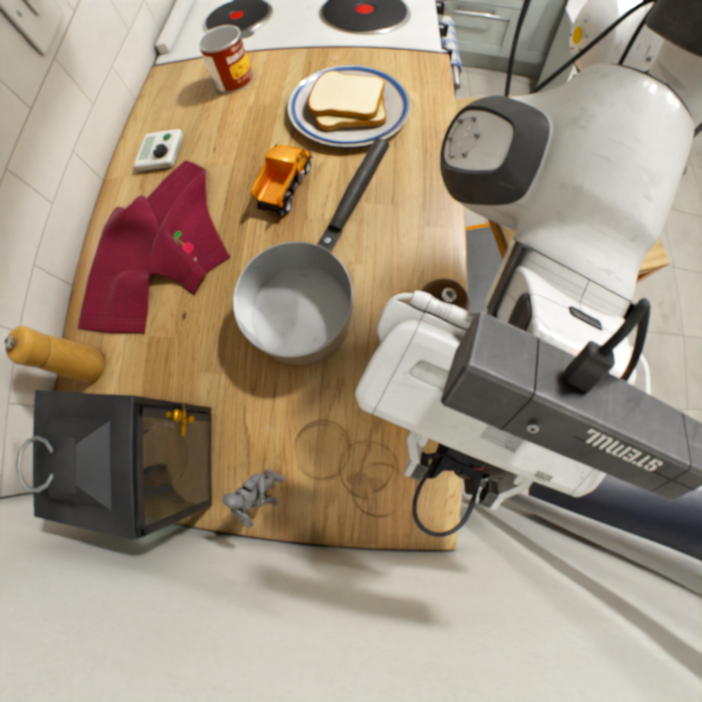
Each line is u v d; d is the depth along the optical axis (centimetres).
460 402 14.2
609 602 26.4
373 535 47.4
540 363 13.5
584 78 17.6
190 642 20.7
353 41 63.3
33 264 45.6
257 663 19.7
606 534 31.7
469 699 16.5
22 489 43.5
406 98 57.6
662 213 17.2
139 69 61.2
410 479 48.6
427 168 56.9
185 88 62.8
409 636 24.7
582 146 17.7
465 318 25.5
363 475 48.9
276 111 60.2
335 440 49.9
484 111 22.8
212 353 52.6
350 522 47.8
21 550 27.7
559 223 19.7
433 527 47.3
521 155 20.8
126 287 53.7
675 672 17.5
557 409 12.5
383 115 56.5
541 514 47.9
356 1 65.4
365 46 63.2
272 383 51.5
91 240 57.1
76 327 54.2
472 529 58.4
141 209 53.8
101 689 14.9
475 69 170.5
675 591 26.8
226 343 52.8
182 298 54.3
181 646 20.0
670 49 19.7
